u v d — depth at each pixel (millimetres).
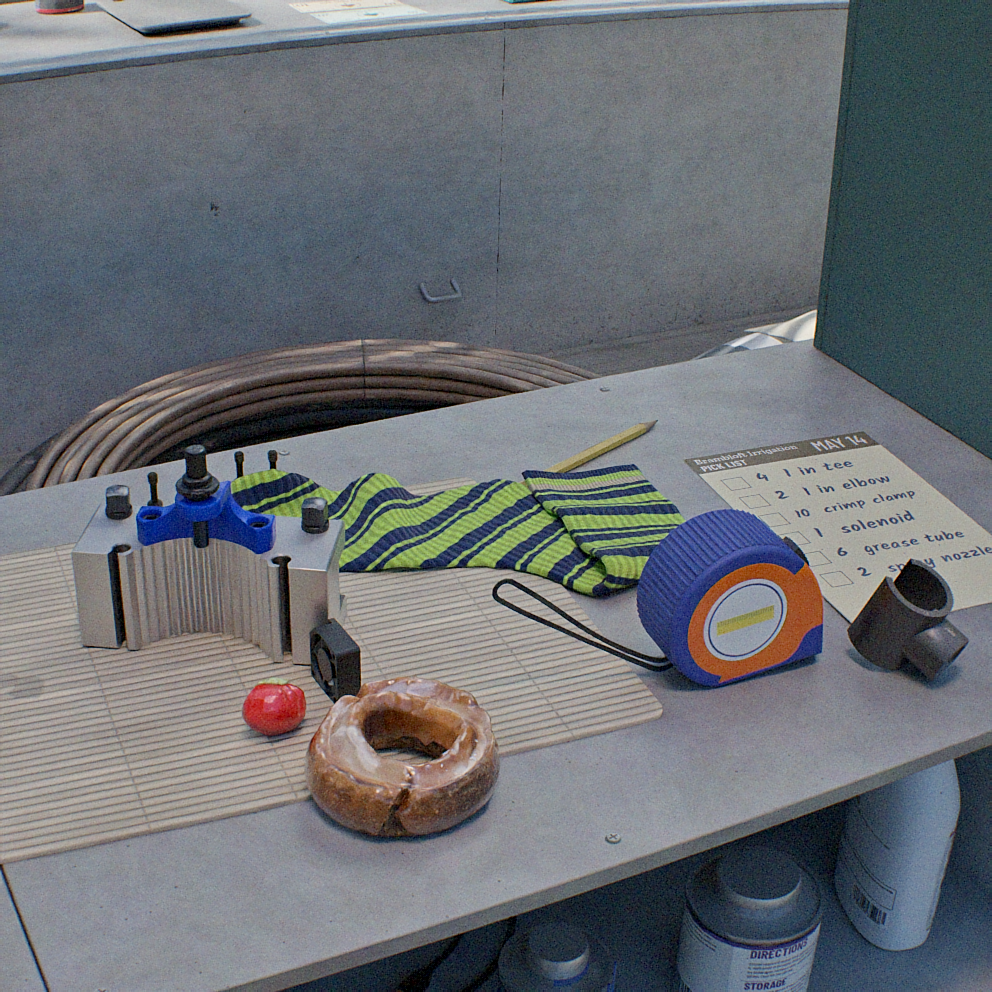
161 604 849
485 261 2392
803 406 1142
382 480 973
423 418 1106
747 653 834
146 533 823
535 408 1124
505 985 939
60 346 2137
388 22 2199
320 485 982
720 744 797
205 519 804
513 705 817
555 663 851
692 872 1001
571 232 2439
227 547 838
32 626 863
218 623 863
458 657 853
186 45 2065
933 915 1062
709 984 979
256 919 678
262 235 2206
